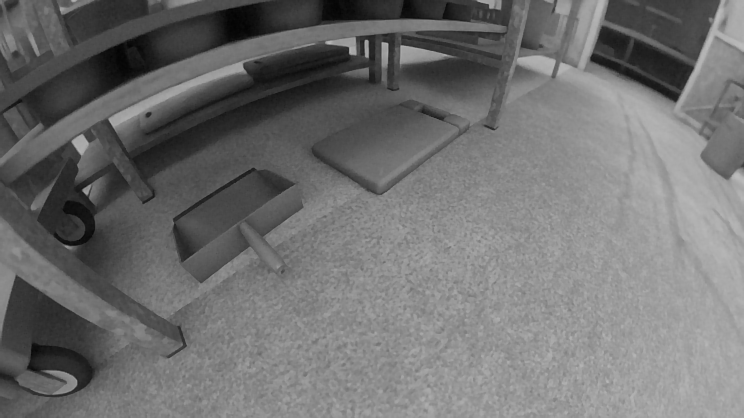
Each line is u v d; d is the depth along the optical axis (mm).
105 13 163
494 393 219
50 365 118
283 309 304
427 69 1150
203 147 625
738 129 427
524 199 451
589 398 189
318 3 201
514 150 585
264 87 683
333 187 480
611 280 304
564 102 940
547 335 261
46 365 114
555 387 210
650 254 328
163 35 126
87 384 170
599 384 197
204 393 213
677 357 180
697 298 234
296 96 870
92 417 144
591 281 309
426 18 314
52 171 280
